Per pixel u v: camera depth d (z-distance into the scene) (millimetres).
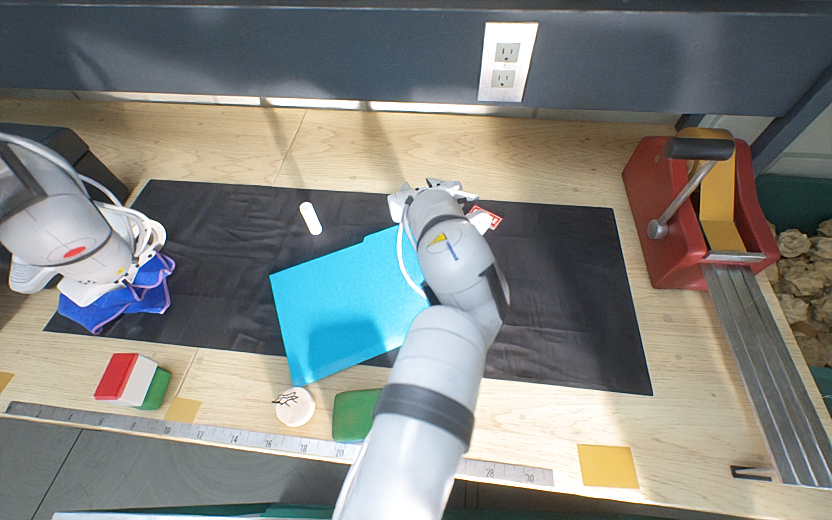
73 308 613
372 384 545
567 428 503
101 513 507
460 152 812
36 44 590
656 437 493
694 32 467
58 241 314
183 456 1316
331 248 681
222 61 577
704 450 482
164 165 825
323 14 501
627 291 611
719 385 526
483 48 509
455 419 240
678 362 545
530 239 676
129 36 560
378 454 239
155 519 501
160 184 791
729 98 532
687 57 493
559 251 659
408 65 547
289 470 1280
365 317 596
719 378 531
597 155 790
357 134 858
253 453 1313
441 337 276
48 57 607
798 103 525
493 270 337
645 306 596
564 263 645
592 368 544
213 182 790
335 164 806
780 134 554
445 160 800
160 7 519
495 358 557
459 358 267
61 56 603
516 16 475
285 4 503
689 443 487
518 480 471
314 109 935
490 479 474
